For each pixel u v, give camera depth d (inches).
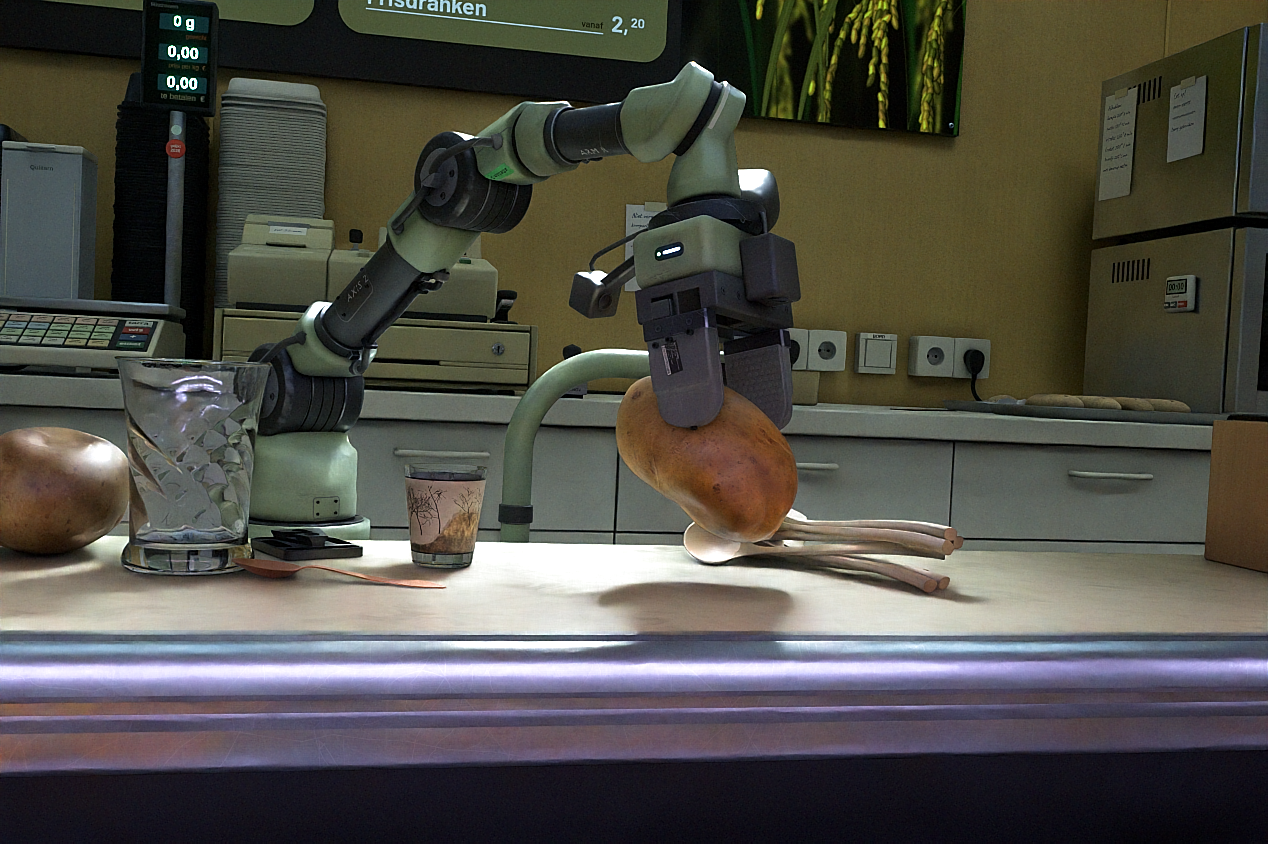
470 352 70.57
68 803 18.62
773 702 21.27
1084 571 32.49
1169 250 90.29
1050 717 22.01
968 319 104.58
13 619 20.73
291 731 19.19
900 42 101.10
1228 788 22.92
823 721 21.08
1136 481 80.54
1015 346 105.63
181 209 78.12
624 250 98.02
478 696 20.07
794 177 100.69
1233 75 84.25
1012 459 78.58
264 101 85.85
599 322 97.87
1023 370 105.90
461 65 93.74
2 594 22.78
